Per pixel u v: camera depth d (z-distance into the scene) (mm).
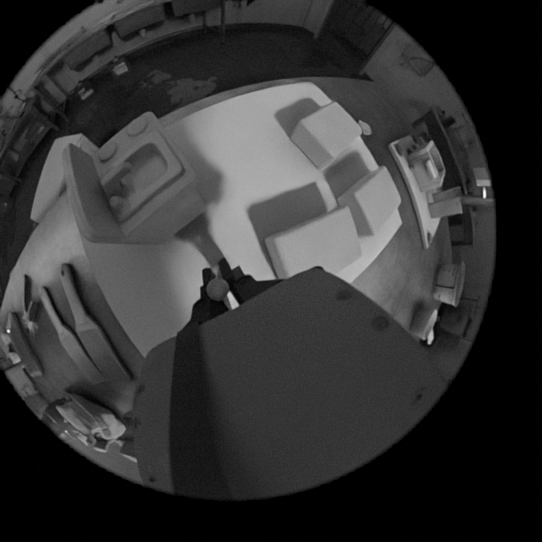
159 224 136
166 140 111
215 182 206
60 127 1096
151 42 1066
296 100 220
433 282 231
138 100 1131
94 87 1067
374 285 223
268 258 202
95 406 160
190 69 1170
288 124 215
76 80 882
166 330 192
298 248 159
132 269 196
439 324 725
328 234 161
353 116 244
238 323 62
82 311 192
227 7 788
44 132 885
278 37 1282
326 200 209
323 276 63
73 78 811
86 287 208
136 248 198
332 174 212
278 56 1227
